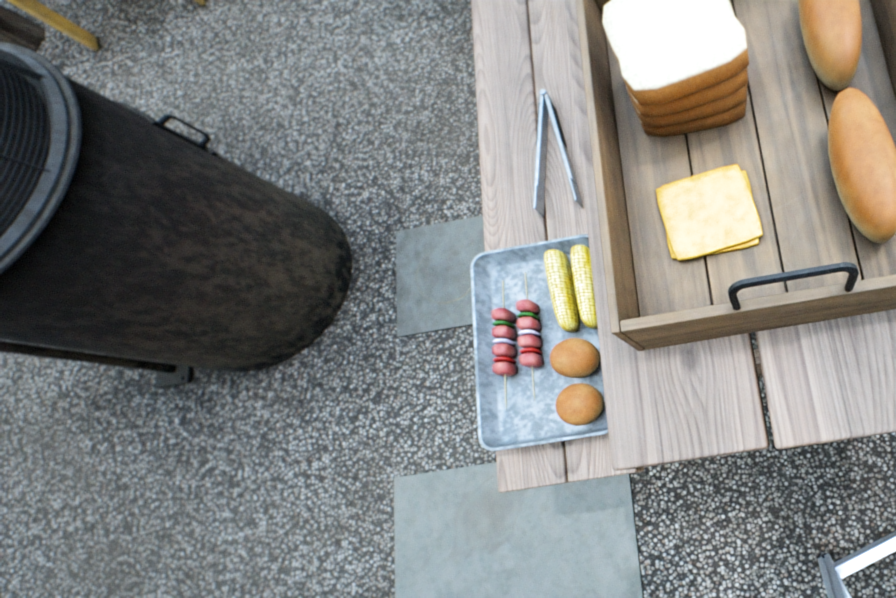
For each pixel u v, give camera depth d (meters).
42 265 0.727
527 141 0.690
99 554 1.103
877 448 1.000
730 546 0.988
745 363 0.280
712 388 0.278
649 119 0.283
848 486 0.991
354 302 1.171
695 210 0.285
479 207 1.192
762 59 0.308
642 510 1.017
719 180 0.288
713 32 0.253
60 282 0.754
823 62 0.273
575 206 0.663
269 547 1.072
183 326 0.929
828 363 0.276
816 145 0.293
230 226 0.928
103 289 0.799
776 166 0.293
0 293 0.718
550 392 0.612
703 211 0.285
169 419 1.154
